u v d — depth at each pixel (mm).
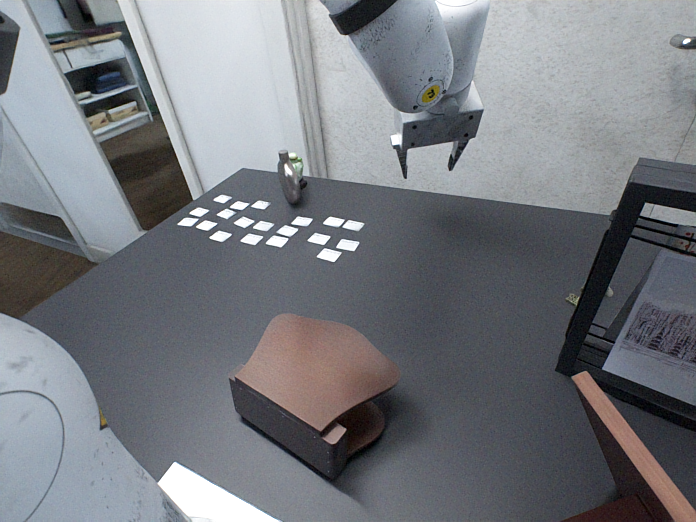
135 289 629
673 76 663
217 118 1100
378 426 392
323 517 341
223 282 622
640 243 603
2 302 1855
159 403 451
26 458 117
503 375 438
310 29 888
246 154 1133
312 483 365
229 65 978
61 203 1847
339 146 1040
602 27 665
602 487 340
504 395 419
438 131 546
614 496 334
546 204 888
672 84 669
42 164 1704
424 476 361
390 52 328
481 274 579
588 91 728
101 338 546
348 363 399
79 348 534
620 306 504
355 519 338
